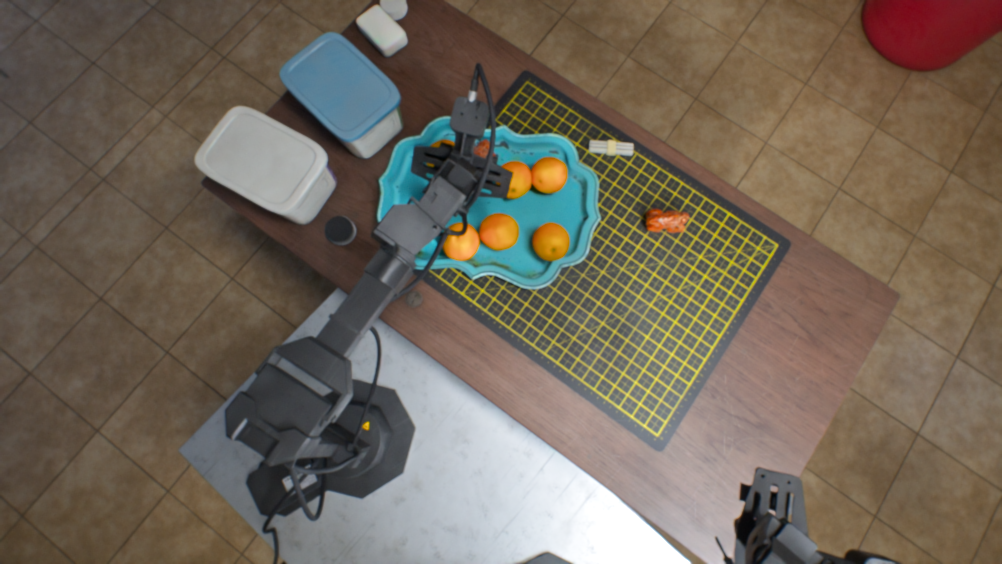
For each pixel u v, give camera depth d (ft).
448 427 3.207
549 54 6.227
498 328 2.882
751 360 2.878
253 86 6.048
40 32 6.156
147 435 5.142
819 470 5.196
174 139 5.874
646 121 6.047
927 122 6.119
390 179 3.007
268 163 2.730
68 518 4.955
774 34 6.355
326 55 2.885
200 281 5.507
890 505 5.132
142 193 5.719
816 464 5.209
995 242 5.791
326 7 6.313
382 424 3.025
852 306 2.961
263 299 5.476
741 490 1.871
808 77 6.227
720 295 2.951
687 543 2.657
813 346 2.903
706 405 2.817
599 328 2.893
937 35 5.674
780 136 6.038
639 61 6.230
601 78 6.165
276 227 2.999
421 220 2.079
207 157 2.731
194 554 4.906
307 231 2.997
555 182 2.889
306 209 2.858
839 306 2.959
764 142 6.025
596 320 2.903
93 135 5.866
